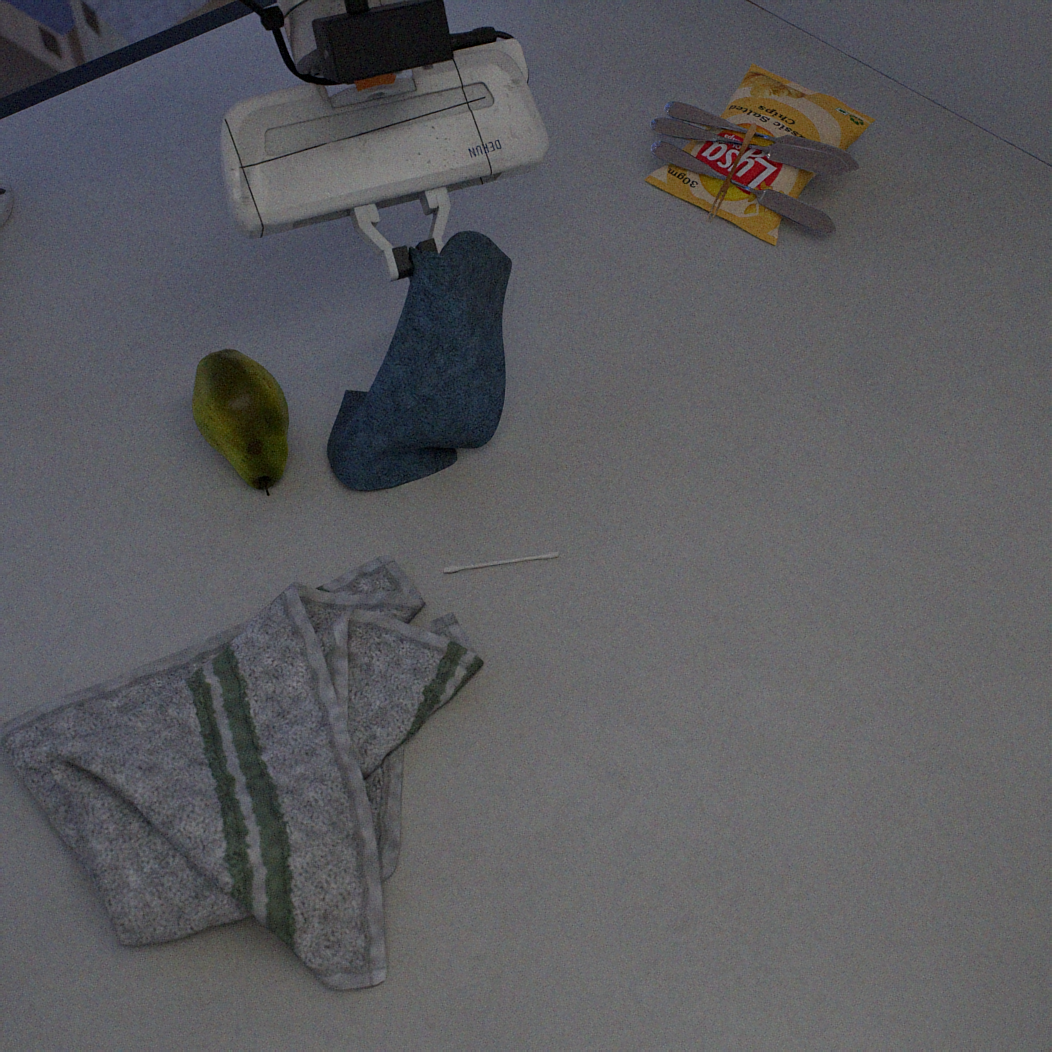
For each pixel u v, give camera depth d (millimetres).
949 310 992
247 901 646
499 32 819
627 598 817
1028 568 842
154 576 817
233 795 676
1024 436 914
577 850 712
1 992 656
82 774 689
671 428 908
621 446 896
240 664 746
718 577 830
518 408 916
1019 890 706
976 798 739
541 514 857
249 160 768
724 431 908
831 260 1024
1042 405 933
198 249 1010
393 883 697
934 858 716
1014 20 1064
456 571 826
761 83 1083
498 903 692
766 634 804
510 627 801
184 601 806
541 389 928
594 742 754
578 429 905
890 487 881
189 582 815
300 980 664
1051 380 949
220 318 963
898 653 798
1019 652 801
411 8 700
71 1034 644
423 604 801
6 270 988
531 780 738
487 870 704
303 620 764
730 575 831
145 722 711
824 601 821
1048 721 771
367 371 934
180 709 727
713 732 760
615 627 804
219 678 742
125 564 822
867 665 792
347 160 783
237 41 1189
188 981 662
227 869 648
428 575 824
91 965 666
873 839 721
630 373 940
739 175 1054
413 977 667
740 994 666
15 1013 650
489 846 712
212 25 1209
